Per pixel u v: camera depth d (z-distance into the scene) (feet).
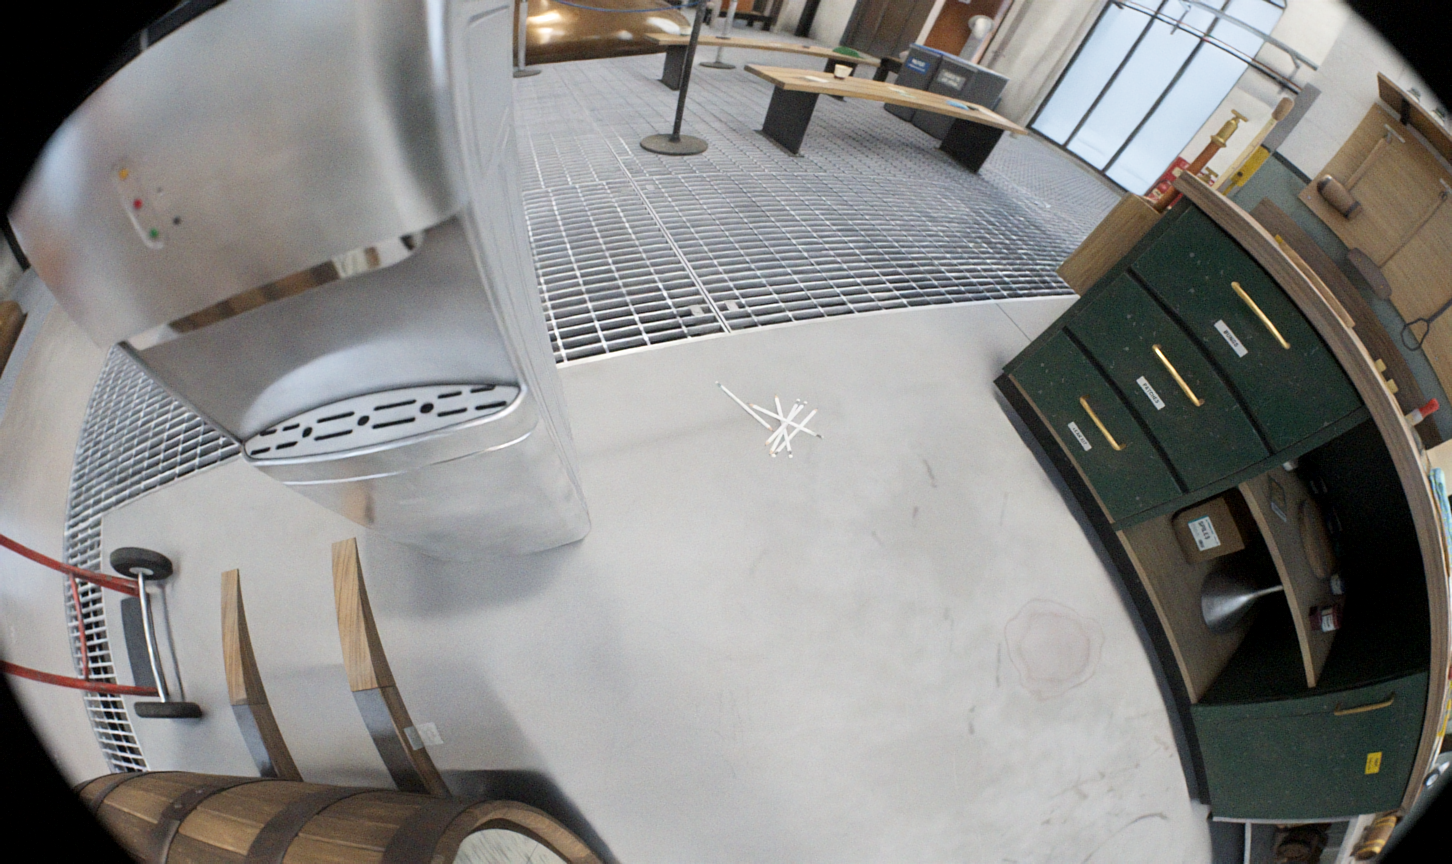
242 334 0.739
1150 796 2.289
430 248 0.774
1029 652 2.948
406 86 0.354
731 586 2.866
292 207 0.411
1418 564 1.245
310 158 0.359
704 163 5.555
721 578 2.881
